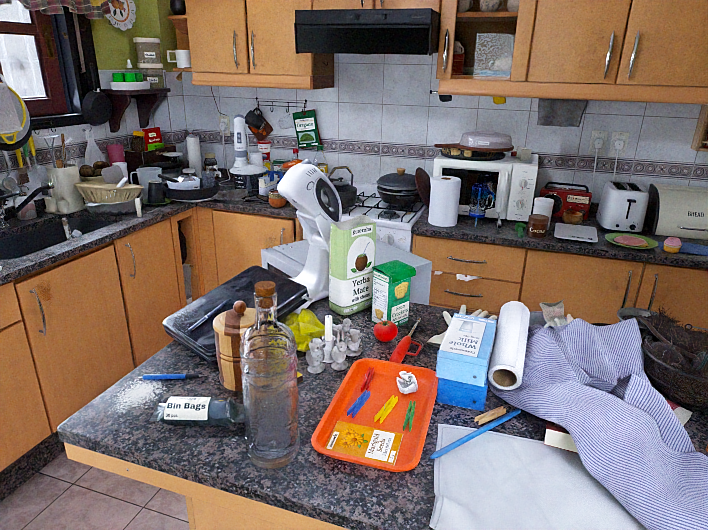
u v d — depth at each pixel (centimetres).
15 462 191.3
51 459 207.0
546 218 212.2
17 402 181.2
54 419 197.7
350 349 117.1
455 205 224.4
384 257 190.9
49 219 228.6
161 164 284.7
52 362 193.1
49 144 240.2
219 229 265.0
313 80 249.7
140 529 178.0
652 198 229.7
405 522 75.1
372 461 83.2
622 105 235.7
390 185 249.5
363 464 84.8
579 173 251.7
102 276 210.8
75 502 188.2
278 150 300.0
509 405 101.6
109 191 250.5
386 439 90.5
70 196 236.7
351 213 250.6
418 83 261.4
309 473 83.7
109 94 265.3
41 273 183.7
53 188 234.8
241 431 92.9
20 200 221.3
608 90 210.8
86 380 210.4
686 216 217.4
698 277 198.0
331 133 285.9
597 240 207.8
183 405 91.8
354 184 283.5
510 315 109.3
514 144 256.8
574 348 106.7
